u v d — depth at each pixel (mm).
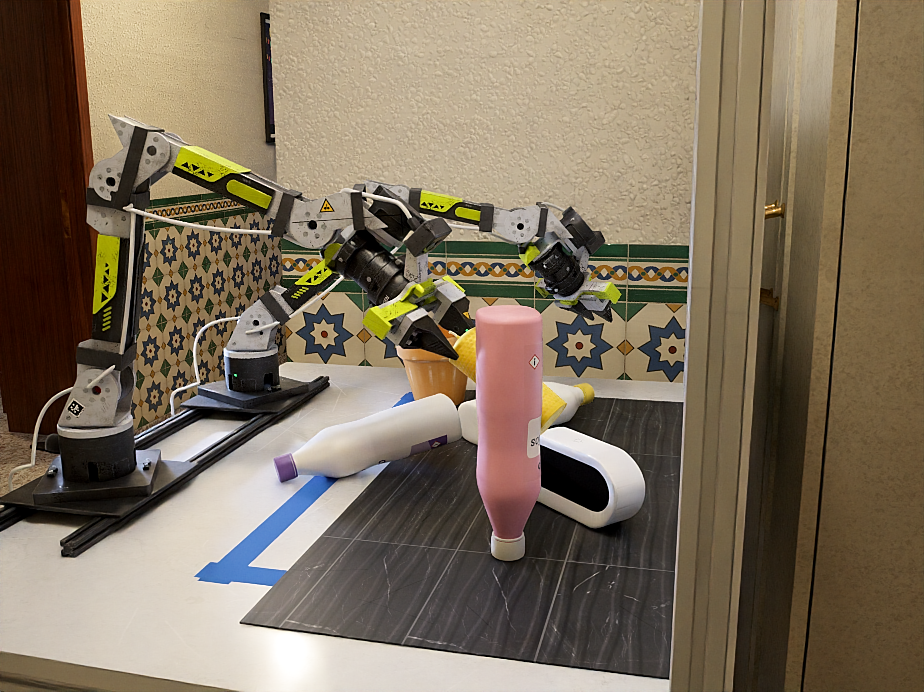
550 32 1844
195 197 4048
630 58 1816
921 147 812
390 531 1082
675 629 658
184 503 1178
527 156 1910
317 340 2126
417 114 1950
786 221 1179
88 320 3400
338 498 1192
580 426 1475
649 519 1108
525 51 1864
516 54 1870
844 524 903
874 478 886
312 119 2011
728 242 599
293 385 1596
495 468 954
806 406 901
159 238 3787
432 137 1952
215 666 806
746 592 1613
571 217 1512
